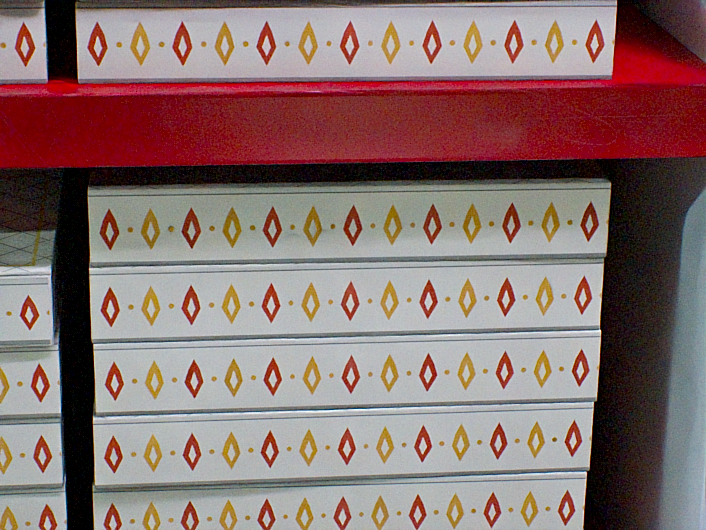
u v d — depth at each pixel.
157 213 0.969
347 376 1.012
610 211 1.238
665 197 1.104
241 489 1.029
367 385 1.015
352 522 1.043
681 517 1.086
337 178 0.988
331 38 0.948
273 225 0.978
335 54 0.951
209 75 0.948
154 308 0.985
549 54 0.962
